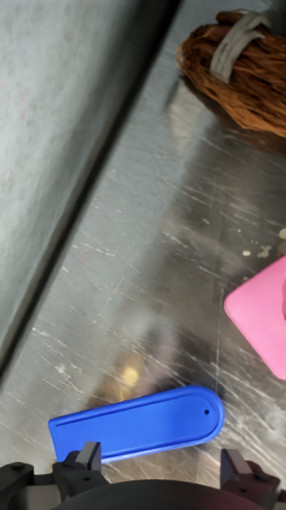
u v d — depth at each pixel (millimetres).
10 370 349
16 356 347
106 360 324
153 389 313
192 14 307
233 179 298
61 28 258
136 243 318
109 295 324
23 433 344
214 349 301
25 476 174
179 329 308
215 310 301
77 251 332
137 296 317
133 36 332
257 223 293
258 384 292
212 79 286
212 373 301
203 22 305
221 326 299
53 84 276
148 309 315
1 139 258
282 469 287
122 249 321
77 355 331
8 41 227
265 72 264
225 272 299
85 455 200
